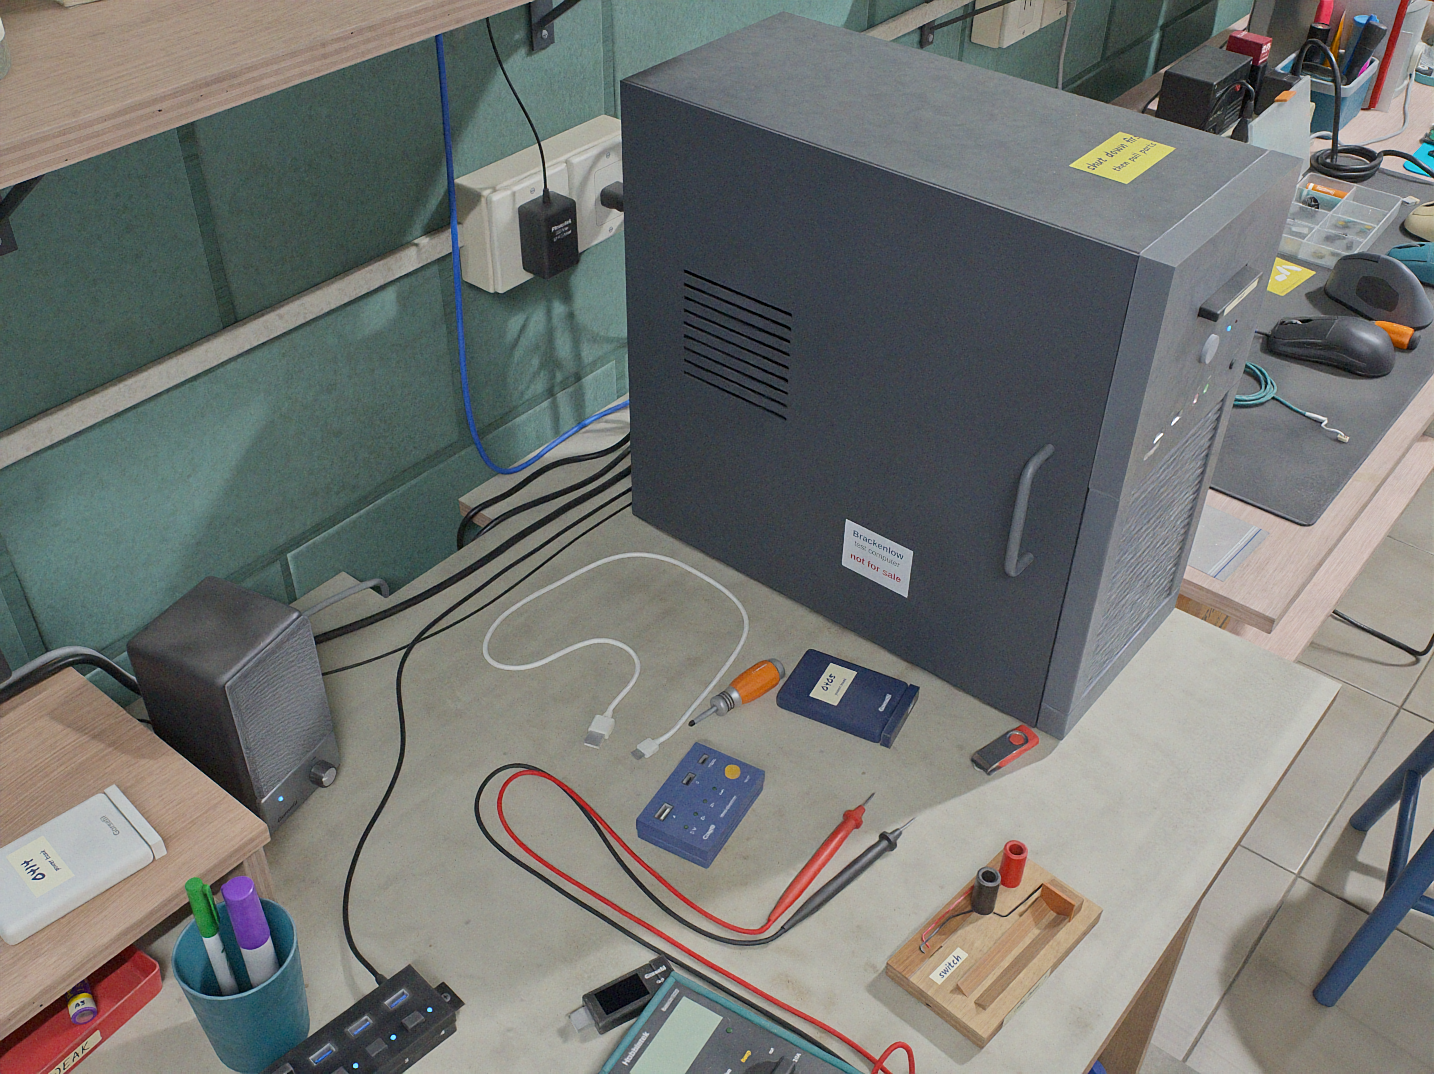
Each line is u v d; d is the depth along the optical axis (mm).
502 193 1106
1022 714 1057
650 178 1033
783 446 1081
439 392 1209
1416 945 1818
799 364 1028
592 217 1199
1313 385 1445
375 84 1023
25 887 801
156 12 695
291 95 971
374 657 1117
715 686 1102
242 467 1072
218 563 1092
